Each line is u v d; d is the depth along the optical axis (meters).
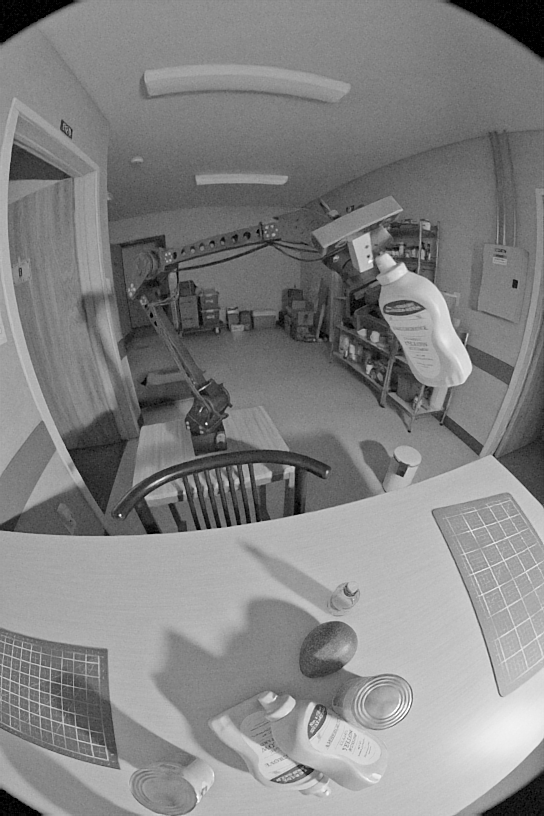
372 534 0.453
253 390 2.649
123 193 2.347
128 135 1.055
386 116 0.857
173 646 0.277
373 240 0.310
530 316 0.982
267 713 0.154
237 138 1.450
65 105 0.325
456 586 0.319
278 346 3.974
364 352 2.787
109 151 1.206
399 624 0.289
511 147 0.460
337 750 0.099
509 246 0.904
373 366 2.507
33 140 0.341
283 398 2.487
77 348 1.455
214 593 0.365
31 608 0.265
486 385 1.498
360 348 2.944
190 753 0.124
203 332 5.008
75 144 0.588
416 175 1.446
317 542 0.450
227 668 0.254
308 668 0.225
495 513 0.430
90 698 0.164
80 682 0.182
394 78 0.419
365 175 2.109
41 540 0.403
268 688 0.226
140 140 1.191
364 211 0.228
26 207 0.820
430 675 0.197
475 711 0.106
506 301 1.090
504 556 0.332
